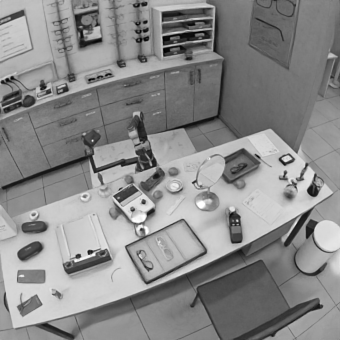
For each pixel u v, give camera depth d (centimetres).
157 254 128.4
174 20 226.3
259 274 144.9
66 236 134.0
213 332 163.5
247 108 265.7
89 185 257.2
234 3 212.4
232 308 131.8
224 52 263.4
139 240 132.0
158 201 151.1
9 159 227.6
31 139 226.7
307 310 97.7
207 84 275.4
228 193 154.0
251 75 238.8
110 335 161.6
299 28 160.6
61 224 139.1
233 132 306.5
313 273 187.5
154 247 131.1
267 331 93.1
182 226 139.2
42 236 134.4
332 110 348.6
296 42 170.3
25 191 251.9
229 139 299.9
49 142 238.9
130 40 241.6
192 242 132.7
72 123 237.5
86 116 239.7
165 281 119.3
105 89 229.5
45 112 216.1
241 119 283.3
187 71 253.5
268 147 179.9
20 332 153.7
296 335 154.5
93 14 204.5
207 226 139.6
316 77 168.9
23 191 251.9
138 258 126.9
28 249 123.9
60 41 197.1
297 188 155.1
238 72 255.8
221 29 250.1
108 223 141.3
